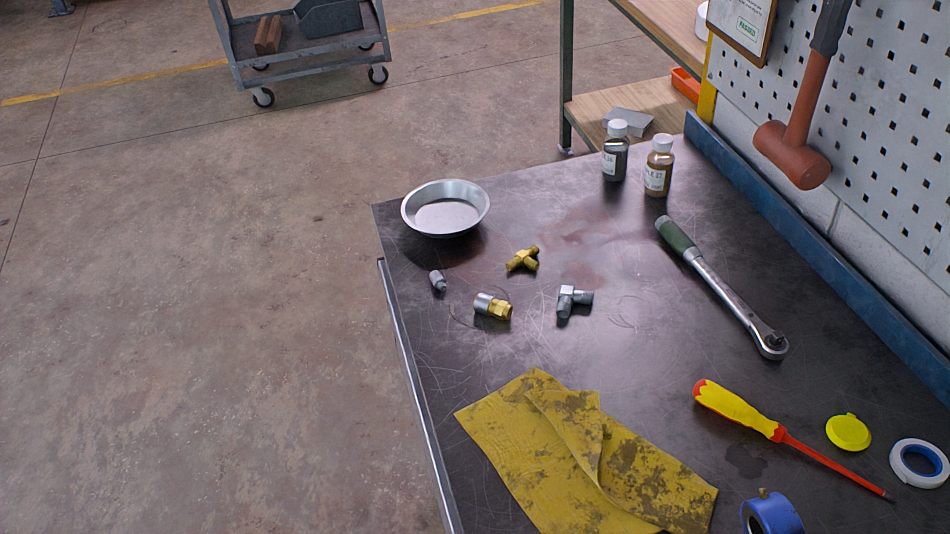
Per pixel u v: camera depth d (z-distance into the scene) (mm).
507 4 4085
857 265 1046
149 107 3496
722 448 868
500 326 1042
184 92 3585
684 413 909
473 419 924
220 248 2649
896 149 890
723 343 988
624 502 821
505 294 1090
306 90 3505
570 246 1160
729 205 1207
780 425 860
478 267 1139
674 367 964
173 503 1880
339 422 2032
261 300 2427
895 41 851
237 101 3475
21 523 1870
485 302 1042
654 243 1150
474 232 1204
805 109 952
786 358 961
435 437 912
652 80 2857
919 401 896
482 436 904
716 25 1141
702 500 813
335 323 2321
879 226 951
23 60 4012
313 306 2386
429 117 3230
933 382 896
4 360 2308
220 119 3357
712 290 1064
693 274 1092
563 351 998
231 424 2054
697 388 900
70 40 4170
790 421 888
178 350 2284
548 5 4035
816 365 949
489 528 814
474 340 1026
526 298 1080
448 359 1003
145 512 1867
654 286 1079
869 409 893
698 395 899
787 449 860
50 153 3244
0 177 3125
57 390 2198
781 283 1064
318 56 3773
